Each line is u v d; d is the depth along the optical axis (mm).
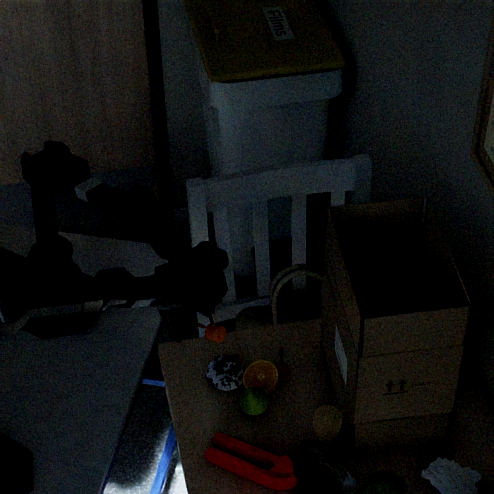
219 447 2124
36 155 2172
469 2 2020
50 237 2337
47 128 3322
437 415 2081
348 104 2978
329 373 2233
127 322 2459
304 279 2655
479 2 1973
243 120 2895
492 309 2149
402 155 2570
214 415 2184
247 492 2060
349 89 2920
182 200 3632
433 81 2279
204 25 2921
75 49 3159
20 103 3241
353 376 1983
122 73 3249
